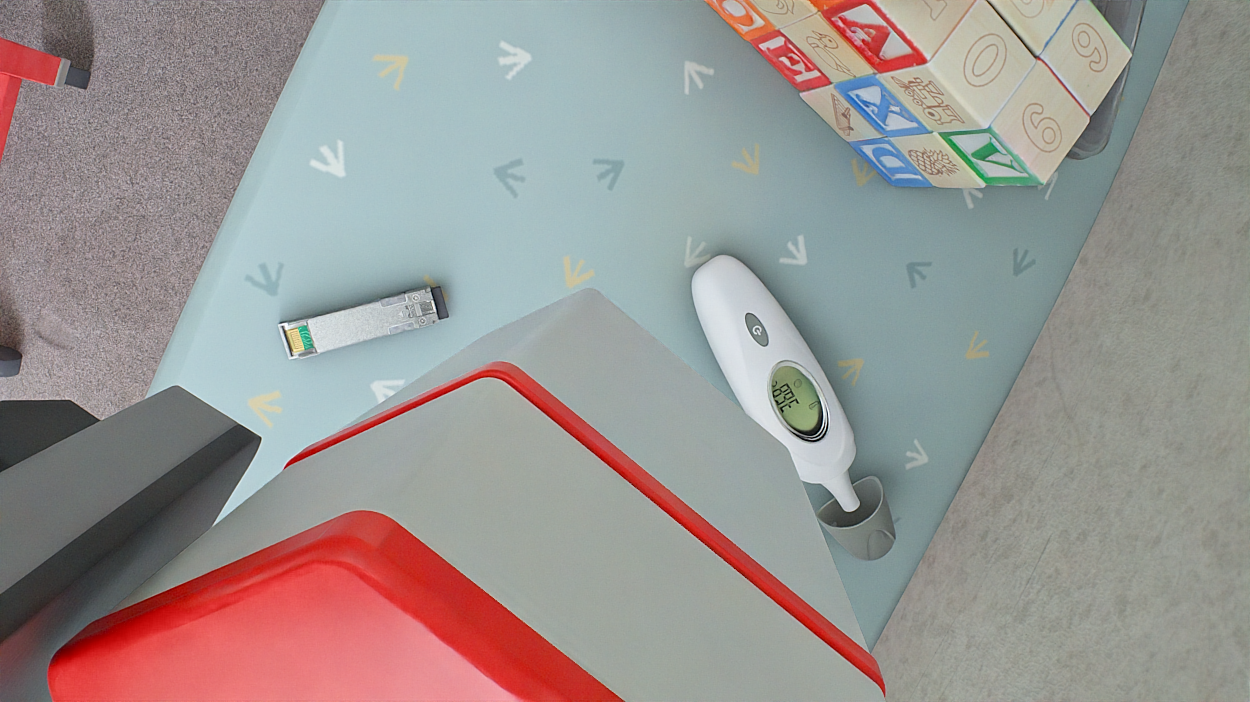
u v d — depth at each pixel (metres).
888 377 0.371
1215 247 0.346
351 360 0.315
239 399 0.308
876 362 0.369
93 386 1.079
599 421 0.060
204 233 1.079
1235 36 0.378
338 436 0.057
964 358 0.379
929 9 0.248
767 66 0.332
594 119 0.320
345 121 0.300
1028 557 0.376
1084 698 0.317
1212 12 0.397
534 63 0.311
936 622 0.409
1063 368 0.404
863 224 0.355
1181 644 0.289
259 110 1.068
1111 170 0.380
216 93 1.052
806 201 0.347
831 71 0.301
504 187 0.317
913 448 0.381
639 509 0.052
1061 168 0.373
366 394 0.319
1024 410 0.416
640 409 0.070
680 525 0.055
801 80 0.329
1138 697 0.295
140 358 1.088
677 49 0.323
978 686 0.369
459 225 0.316
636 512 0.052
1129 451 0.349
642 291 0.337
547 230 0.324
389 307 0.307
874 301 0.363
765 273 0.349
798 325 0.357
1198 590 0.292
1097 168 0.378
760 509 0.071
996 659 0.367
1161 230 0.380
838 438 0.342
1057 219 0.377
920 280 0.366
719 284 0.321
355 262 0.309
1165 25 0.374
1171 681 0.286
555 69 0.313
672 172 0.331
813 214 0.349
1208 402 0.321
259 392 0.310
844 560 0.384
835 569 0.072
